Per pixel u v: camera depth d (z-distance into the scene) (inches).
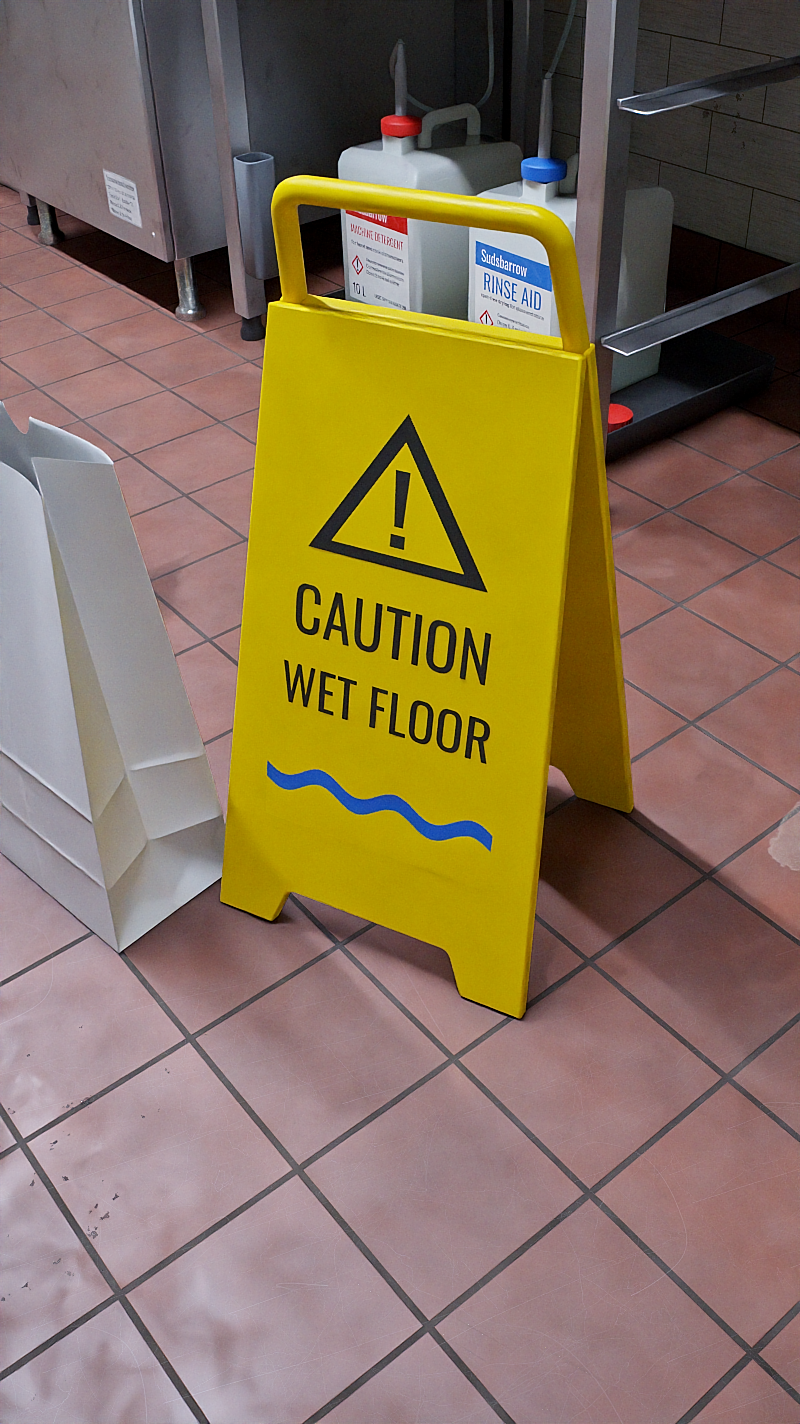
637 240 67.48
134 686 38.71
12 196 106.75
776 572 58.45
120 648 37.77
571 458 31.52
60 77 79.61
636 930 42.17
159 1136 36.67
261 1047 39.01
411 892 39.40
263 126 78.48
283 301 34.09
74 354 80.11
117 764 40.10
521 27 82.13
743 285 60.57
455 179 72.86
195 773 41.40
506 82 90.47
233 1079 38.13
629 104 49.84
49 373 77.99
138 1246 34.03
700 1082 37.53
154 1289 33.07
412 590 35.13
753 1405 30.28
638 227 67.02
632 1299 32.49
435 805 37.65
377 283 77.78
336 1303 32.67
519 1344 31.69
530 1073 37.99
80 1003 40.49
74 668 35.94
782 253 78.33
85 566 35.99
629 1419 30.15
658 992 40.16
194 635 55.94
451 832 37.75
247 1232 34.28
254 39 75.10
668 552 60.01
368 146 75.17
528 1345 31.66
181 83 73.61
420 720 36.71
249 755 40.30
